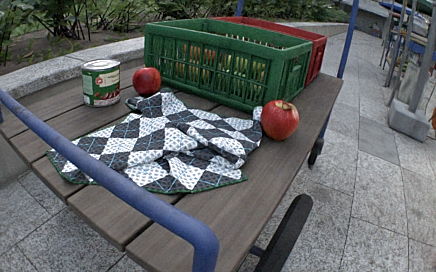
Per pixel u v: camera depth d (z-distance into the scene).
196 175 0.426
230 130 0.555
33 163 0.401
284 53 0.534
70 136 0.486
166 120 0.560
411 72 2.144
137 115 0.543
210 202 0.382
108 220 0.329
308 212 0.505
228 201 0.387
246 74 0.600
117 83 0.607
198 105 0.655
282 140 0.552
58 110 0.573
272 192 0.412
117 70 0.591
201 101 0.678
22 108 0.358
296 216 0.480
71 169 0.398
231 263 0.296
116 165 0.410
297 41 0.763
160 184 0.399
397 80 2.058
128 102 0.628
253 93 0.649
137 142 0.477
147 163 0.439
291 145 0.539
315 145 1.165
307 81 0.851
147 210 0.232
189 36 0.631
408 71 2.209
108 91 0.591
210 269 0.228
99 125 0.532
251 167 0.463
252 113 0.633
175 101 0.606
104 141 0.479
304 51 0.672
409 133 1.661
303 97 0.791
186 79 0.700
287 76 0.618
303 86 0.809
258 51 0.553
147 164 0.436
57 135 0.305
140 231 0.330
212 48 0.619
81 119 0.546
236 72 0.673
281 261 0.432
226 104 0.663
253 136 0.540
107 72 0.566
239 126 0.578
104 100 0.596
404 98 2.295
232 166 0.446
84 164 0.271
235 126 0.577
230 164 0.448
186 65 0.676
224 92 0.652
